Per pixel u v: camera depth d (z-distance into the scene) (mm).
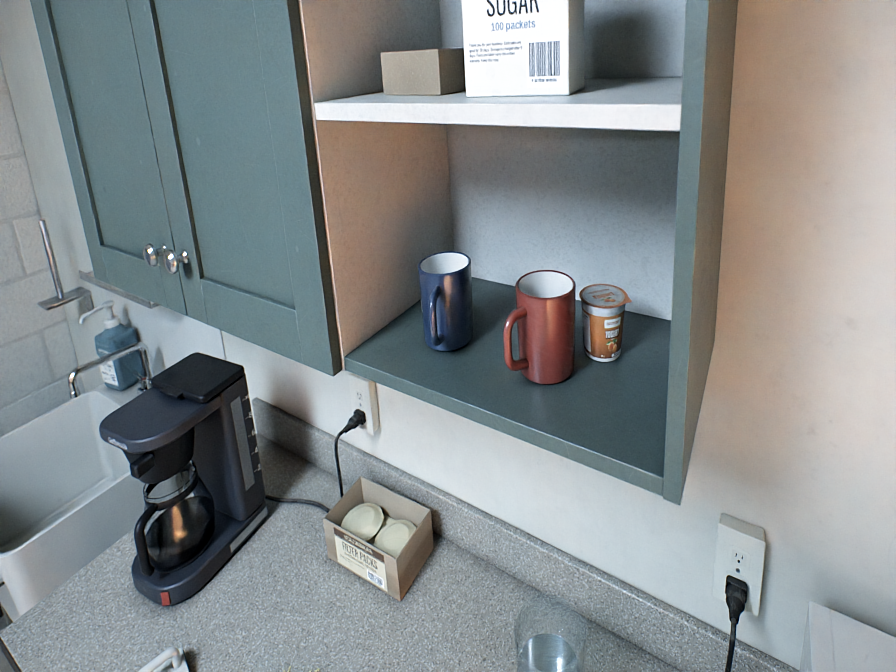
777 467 732
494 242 901
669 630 870
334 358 707
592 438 543
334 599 1032
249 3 643
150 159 854
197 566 1065
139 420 1013
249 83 678
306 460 1393
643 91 520
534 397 612
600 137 754
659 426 554
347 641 956
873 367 640
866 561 695
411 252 840
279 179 676
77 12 895
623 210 760
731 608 740
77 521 1335
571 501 951
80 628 1011
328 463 1335
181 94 774
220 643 968
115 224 1004
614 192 761
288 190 671
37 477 1697
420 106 549
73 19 909
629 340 714
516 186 851
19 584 1246
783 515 743
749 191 673
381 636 961
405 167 808
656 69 691
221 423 1100
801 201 643
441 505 1125
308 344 724
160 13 756
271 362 1417
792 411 704
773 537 758
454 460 1100
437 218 899
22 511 1665
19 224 2095
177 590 1033
